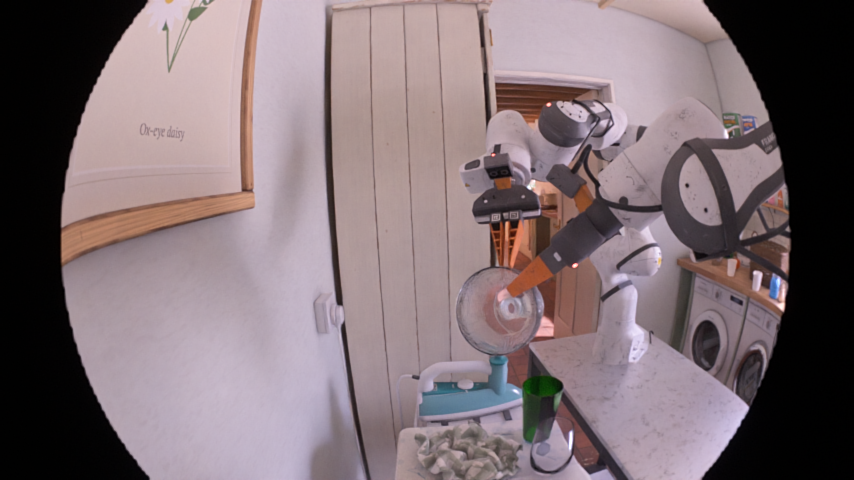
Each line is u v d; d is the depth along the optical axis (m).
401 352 1.153
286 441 0.605
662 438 0.602
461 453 0.653
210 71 0.391
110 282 0.229
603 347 1.034
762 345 1.059
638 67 1.906
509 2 1.853
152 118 0.282
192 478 0.275
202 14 0.330
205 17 0.341
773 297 1.036
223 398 0.418
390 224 1.088
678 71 1.897
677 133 0.316
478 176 0.691
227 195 0.454
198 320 0.391
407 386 1.173
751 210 0.202
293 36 0.727
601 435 0.689
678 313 2.150
